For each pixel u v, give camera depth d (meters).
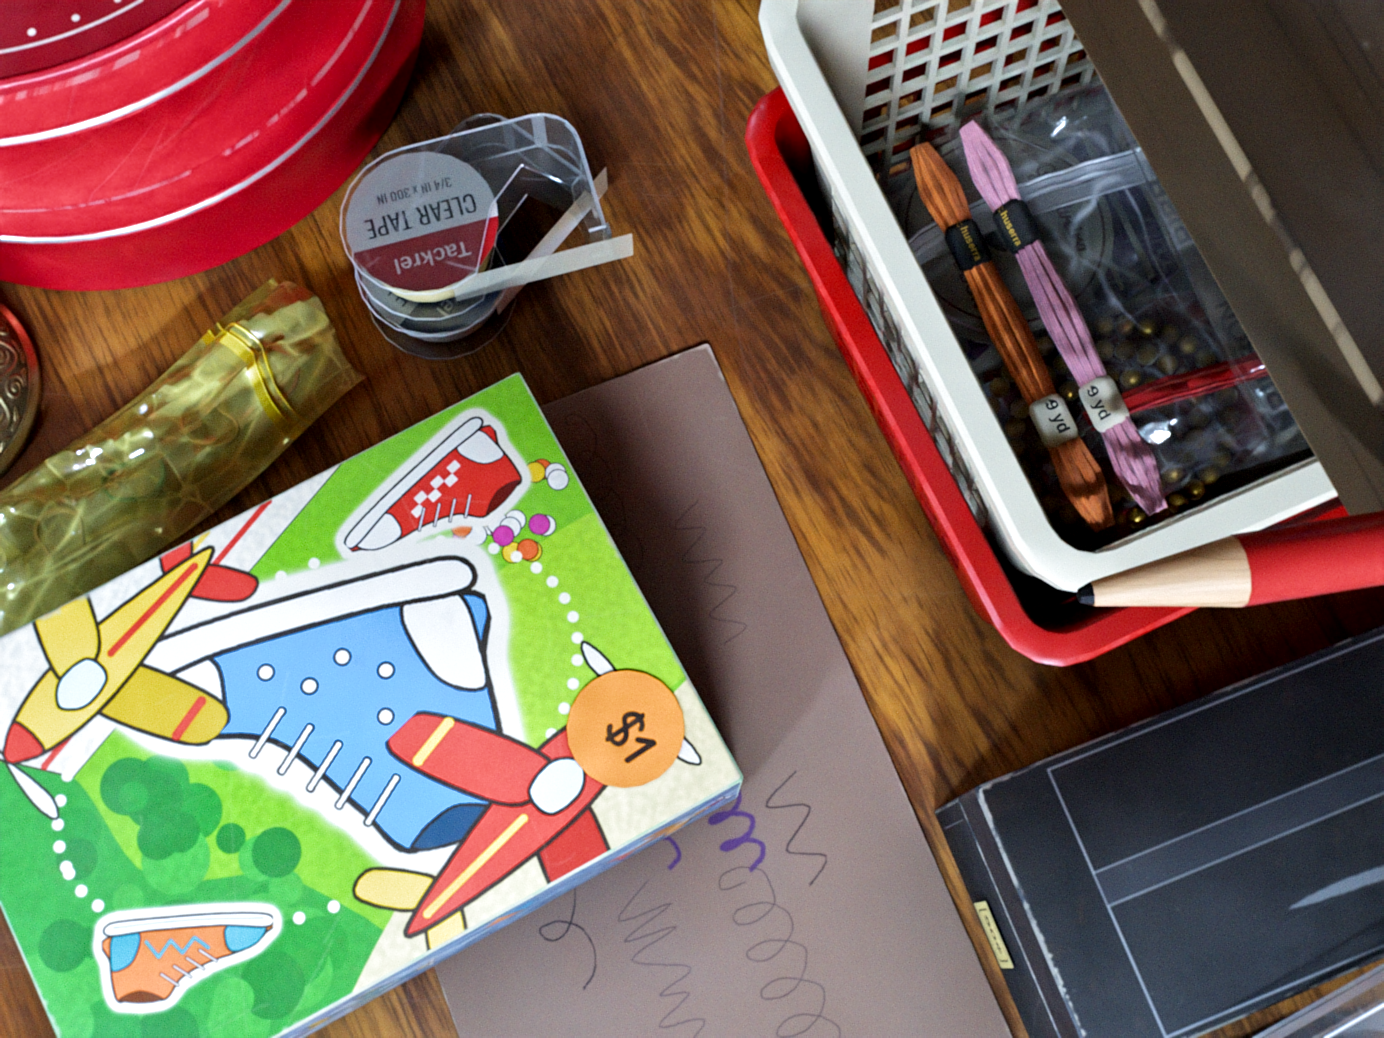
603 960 0.554
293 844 0.503
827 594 0.589
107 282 0.610
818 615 0.585
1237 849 0.490
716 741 0.510
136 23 0.486
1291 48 0.197
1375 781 0.496
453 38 0.644
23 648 0.518
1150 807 0.493
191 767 0.508
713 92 0.639
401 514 0.528
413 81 0.639
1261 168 0.193
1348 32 0.198
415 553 0.525
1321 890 0.488
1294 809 0.494
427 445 0.534
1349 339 0.188
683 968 0.554
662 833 0.540
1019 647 0.463
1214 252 0.207
